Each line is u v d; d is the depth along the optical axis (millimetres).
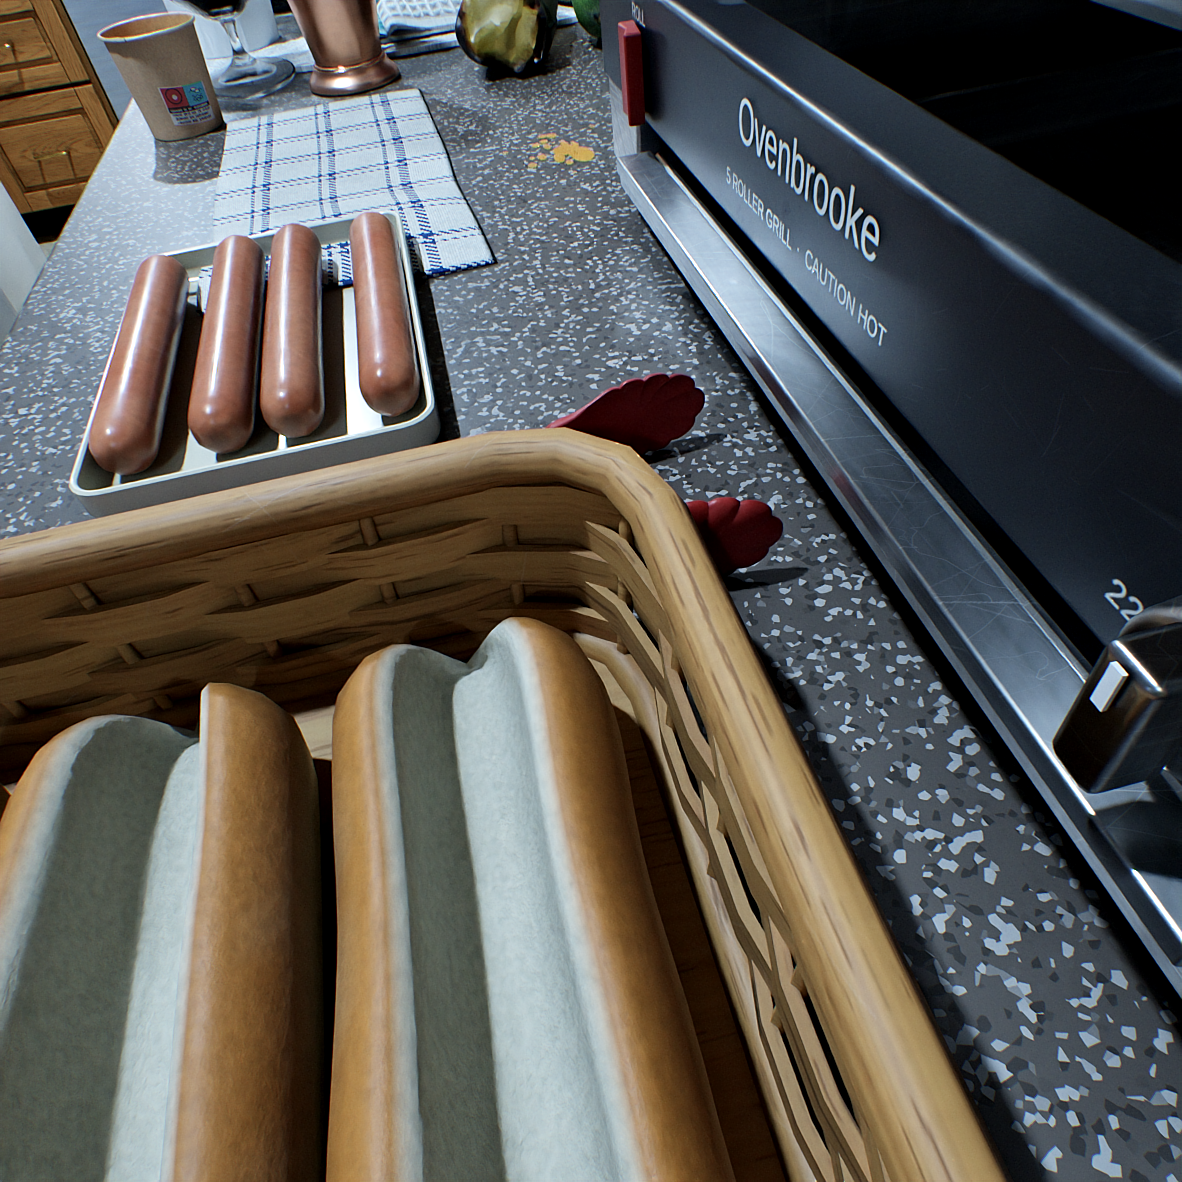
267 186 480
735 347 289
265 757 163
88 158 2722
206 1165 113
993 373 144
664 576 155
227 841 147
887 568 212
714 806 160
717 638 140
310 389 290
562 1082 136
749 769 125
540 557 202
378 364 288
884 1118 94
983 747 193
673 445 282
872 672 210
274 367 294
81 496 272
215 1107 118
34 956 139
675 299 350
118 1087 142
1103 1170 138
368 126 537
